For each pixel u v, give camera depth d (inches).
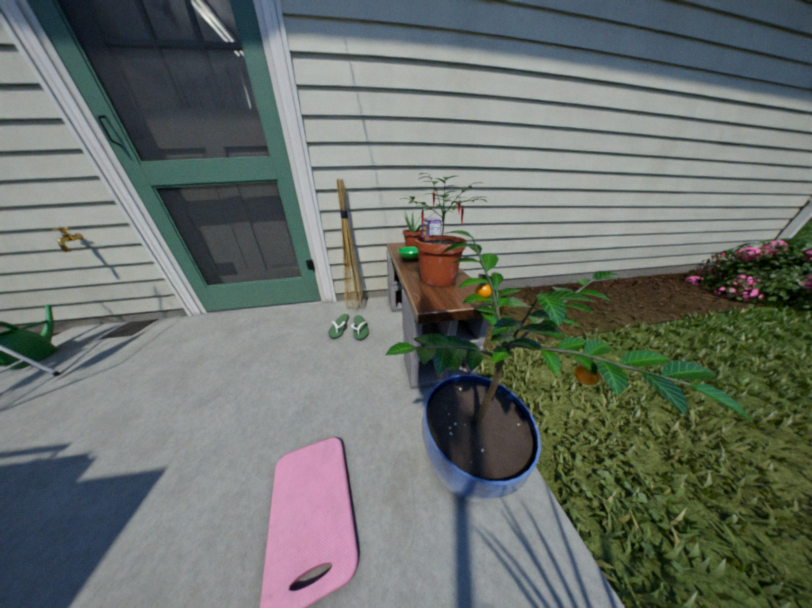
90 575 15.37
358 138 41.11
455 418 19.33
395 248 47.82
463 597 14.65
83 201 37.78
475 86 39.76
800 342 39.71
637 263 73.07
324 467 21.90
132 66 31.25
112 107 32.91
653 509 19.02
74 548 16.65
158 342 43.62
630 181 55.92
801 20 42.05
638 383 32.16
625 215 61.43
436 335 12.44
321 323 49.59
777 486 19.81
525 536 17.43
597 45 39.12
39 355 38.37
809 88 50.21
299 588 15.13
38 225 38.27
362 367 36.75
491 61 38.02
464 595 14.73
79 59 29.50
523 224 57.55
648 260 73.44
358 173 44.57
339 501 19.27
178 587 15.02
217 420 27.72
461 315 22.87
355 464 23.07
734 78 46.43
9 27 26.29
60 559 16.05
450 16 34.07
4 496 19.68
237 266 50.92
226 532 17.89
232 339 44.36
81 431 25.99
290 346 42.09
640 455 23.81
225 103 35.67
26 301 44.76
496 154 47.04
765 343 40.07
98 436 25.44
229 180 41.26
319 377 34.76
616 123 47.44
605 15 36.89
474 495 15.53
